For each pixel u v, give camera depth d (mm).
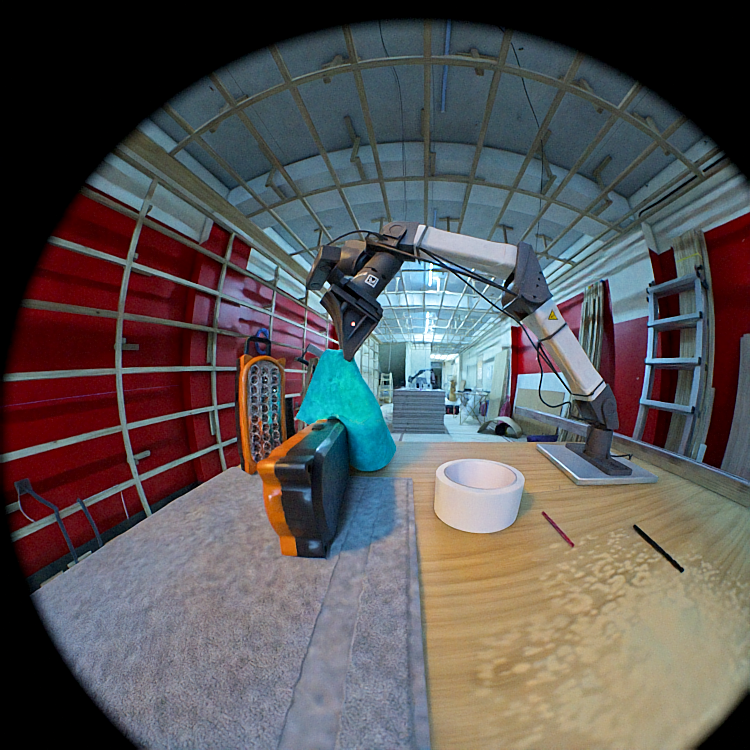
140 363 705
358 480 315
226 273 1222
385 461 356
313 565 146
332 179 903
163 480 972
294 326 2957
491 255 283
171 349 970
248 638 69
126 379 610
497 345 6008
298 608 103
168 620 50
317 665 67
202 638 54
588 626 80
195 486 1326
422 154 761
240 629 72
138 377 709
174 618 54
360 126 530
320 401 341
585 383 321
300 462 136
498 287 255
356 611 110
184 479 1204
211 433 1461
